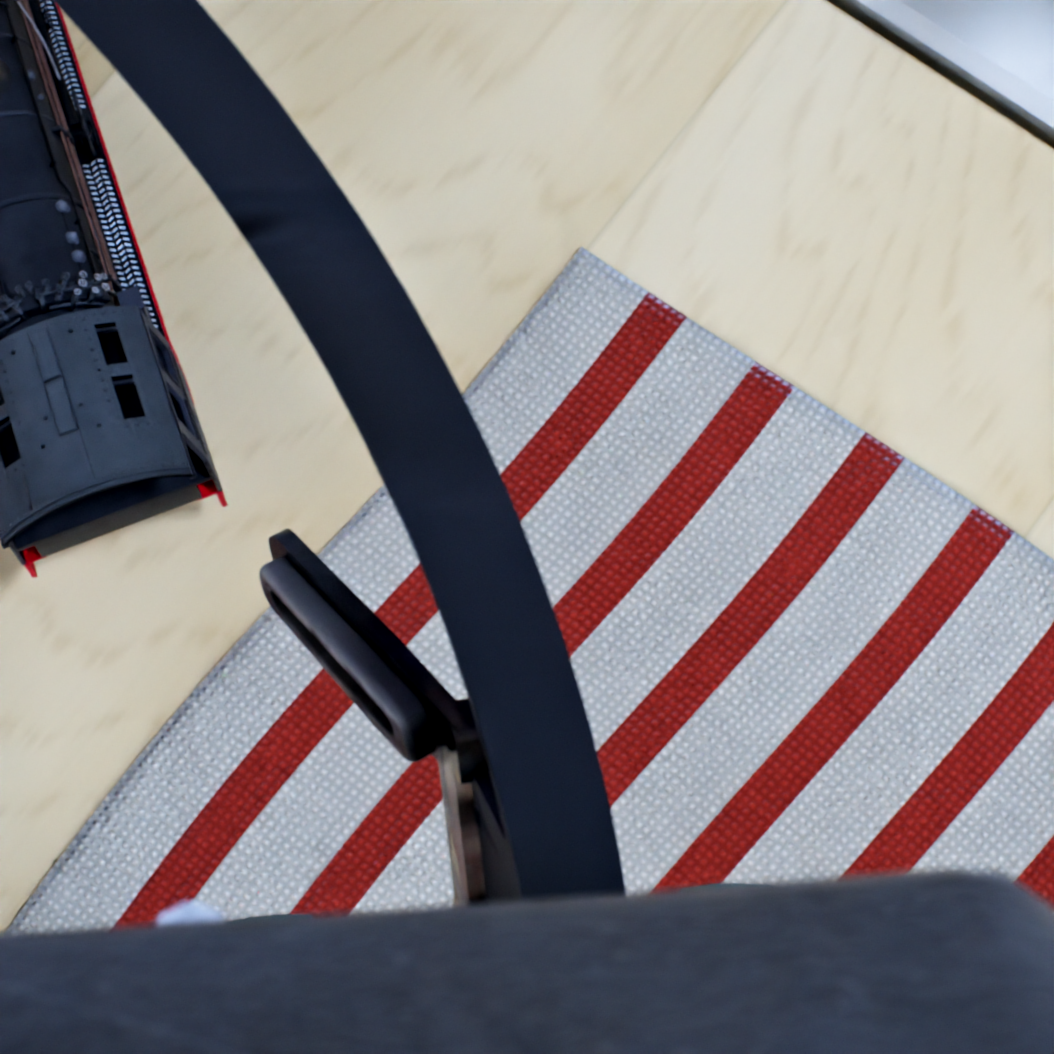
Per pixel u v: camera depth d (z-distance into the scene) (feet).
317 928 0.227
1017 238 1.556
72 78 1.569
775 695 1.488
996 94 1.597
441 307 1.566
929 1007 0.202
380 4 1.622
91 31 0.418
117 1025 0.209
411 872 1.474
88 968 0.221
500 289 1.566
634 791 1.478
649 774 1.480
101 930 0.231
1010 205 1.561
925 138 1.576
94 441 1.379
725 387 1.536
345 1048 0.203
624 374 1.542
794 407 1.531
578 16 1.612
